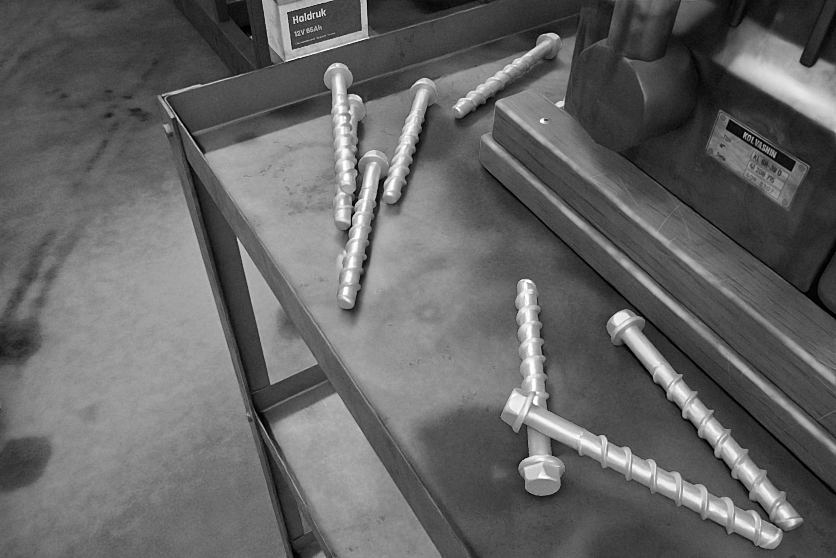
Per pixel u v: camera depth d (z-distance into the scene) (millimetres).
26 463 1225
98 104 1953
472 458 337
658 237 367
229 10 2118
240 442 1257
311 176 478
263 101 521
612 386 366
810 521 319
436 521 291
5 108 1934
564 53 589
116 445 1250
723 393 364
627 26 324
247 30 2238
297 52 1864
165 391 1327
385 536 662
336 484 697
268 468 780
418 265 423
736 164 345
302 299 403
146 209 1667
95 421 1282
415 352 379
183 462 1229
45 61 2097
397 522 672
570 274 419
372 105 535
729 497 326
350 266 405
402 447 341
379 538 661
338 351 379
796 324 327
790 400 332
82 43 2169
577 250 423
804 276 336
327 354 347
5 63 2086
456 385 365
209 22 2069
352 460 714
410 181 475
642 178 397
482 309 400
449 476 331
